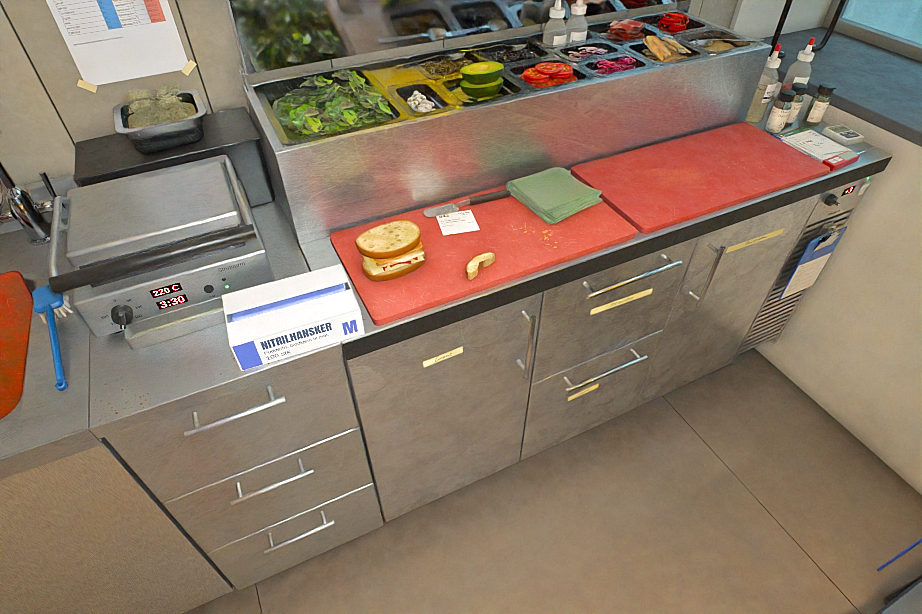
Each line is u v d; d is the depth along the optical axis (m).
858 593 1.453
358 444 1.193
